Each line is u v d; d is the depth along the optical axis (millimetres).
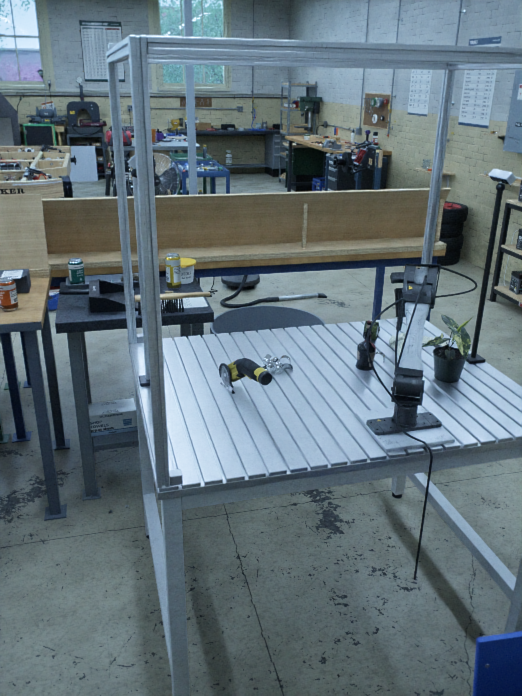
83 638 2120
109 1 10912
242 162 12534
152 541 2238
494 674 1166
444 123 2254
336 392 1947
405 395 1699
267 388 1952
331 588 2345
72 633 2139
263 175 12292
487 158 6149
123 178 2032
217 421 1760
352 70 9120
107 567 2428
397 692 1950
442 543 2582
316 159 10427
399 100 7806
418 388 1671
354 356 2197
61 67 11122
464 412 1828
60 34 10924
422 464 1671
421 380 1672
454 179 6751
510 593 2062
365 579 2390
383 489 2917
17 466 3045
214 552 2514
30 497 2823
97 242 3099
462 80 6450
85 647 2087
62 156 8589
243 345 2263
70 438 3287
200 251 3180
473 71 6245
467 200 6546
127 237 2108
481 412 1830
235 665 2032
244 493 1553
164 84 11684
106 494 2852
